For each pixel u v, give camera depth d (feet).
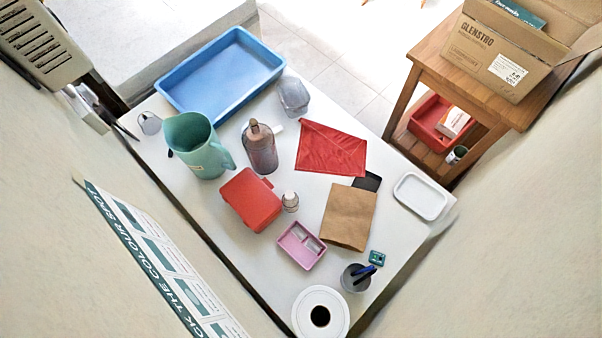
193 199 3.108
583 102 2.356
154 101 3.617
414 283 2.578
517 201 1.919
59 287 0.582
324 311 2.661
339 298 2.040
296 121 3.458
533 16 3.439
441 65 3.823
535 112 3.514
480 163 5.004
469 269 1.727
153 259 1.189
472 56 3.554
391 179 3.147
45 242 0.659
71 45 1.823
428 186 3.079
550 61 2.926
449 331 1.346
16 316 0.445
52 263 0.622
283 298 2.711
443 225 3.533
